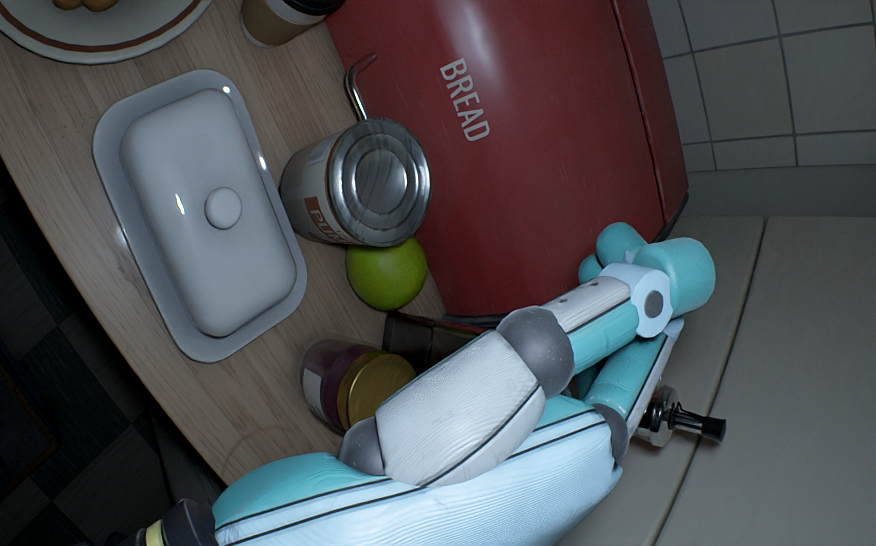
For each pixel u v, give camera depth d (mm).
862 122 345
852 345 270
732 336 357
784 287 357
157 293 286
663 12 457
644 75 373
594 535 287
